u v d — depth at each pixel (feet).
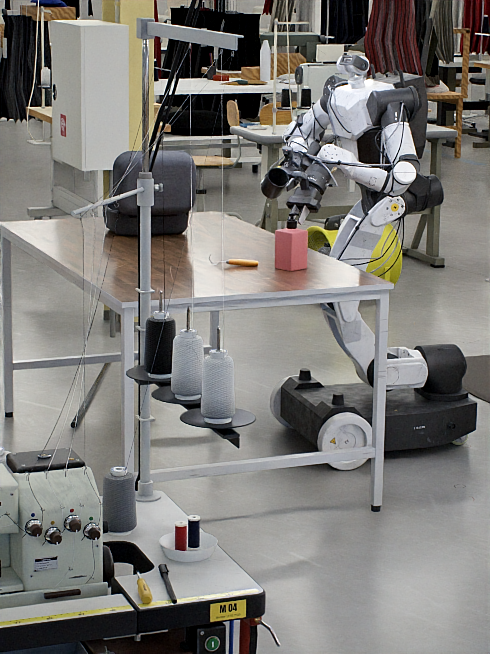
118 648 8.738
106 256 18.448
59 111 25.435
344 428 19.042
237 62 44.513
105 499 9.500
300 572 15.999
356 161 18.104
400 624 14.805
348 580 15.814
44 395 22.107
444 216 37.216
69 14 41.513
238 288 16.832
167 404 21.757
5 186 40.847
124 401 16.378
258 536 16.955
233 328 26.105
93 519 8.872
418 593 15.520
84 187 40.860
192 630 8.714
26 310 27.176
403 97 18.413
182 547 9.194
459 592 15.557
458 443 20.119
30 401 21.810
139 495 10.180
